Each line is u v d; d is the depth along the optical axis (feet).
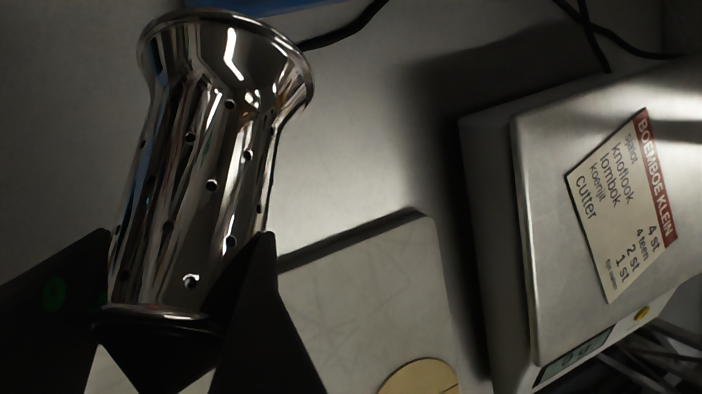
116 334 0.329
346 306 1.428
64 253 0.366
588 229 1.416
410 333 1.552
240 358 0.255
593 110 1.336
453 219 1.607
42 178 1.085
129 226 0.358
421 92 1.457
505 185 1.369
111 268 0.348
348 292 1.421
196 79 0.407
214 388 0.237
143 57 0.451
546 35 1.618
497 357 1.687
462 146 1.485
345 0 1.208
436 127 1.505
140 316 0.321
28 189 1.078
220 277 0.354
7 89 1.025
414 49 1.418
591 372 6.894
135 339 0.332
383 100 1.409
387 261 1.457
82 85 1.082
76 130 1.095
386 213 1.491
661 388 5.066
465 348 1.753
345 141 1.384
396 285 1.489
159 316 0.322
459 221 1.620
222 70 0.410
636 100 1.403
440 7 1.426
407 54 1.411
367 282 1.442
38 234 1.104
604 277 1.494
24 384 0.316
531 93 1.641
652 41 1.846
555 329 1.457
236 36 0.414
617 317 1.579
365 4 1.326
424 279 1.531
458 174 1.578
